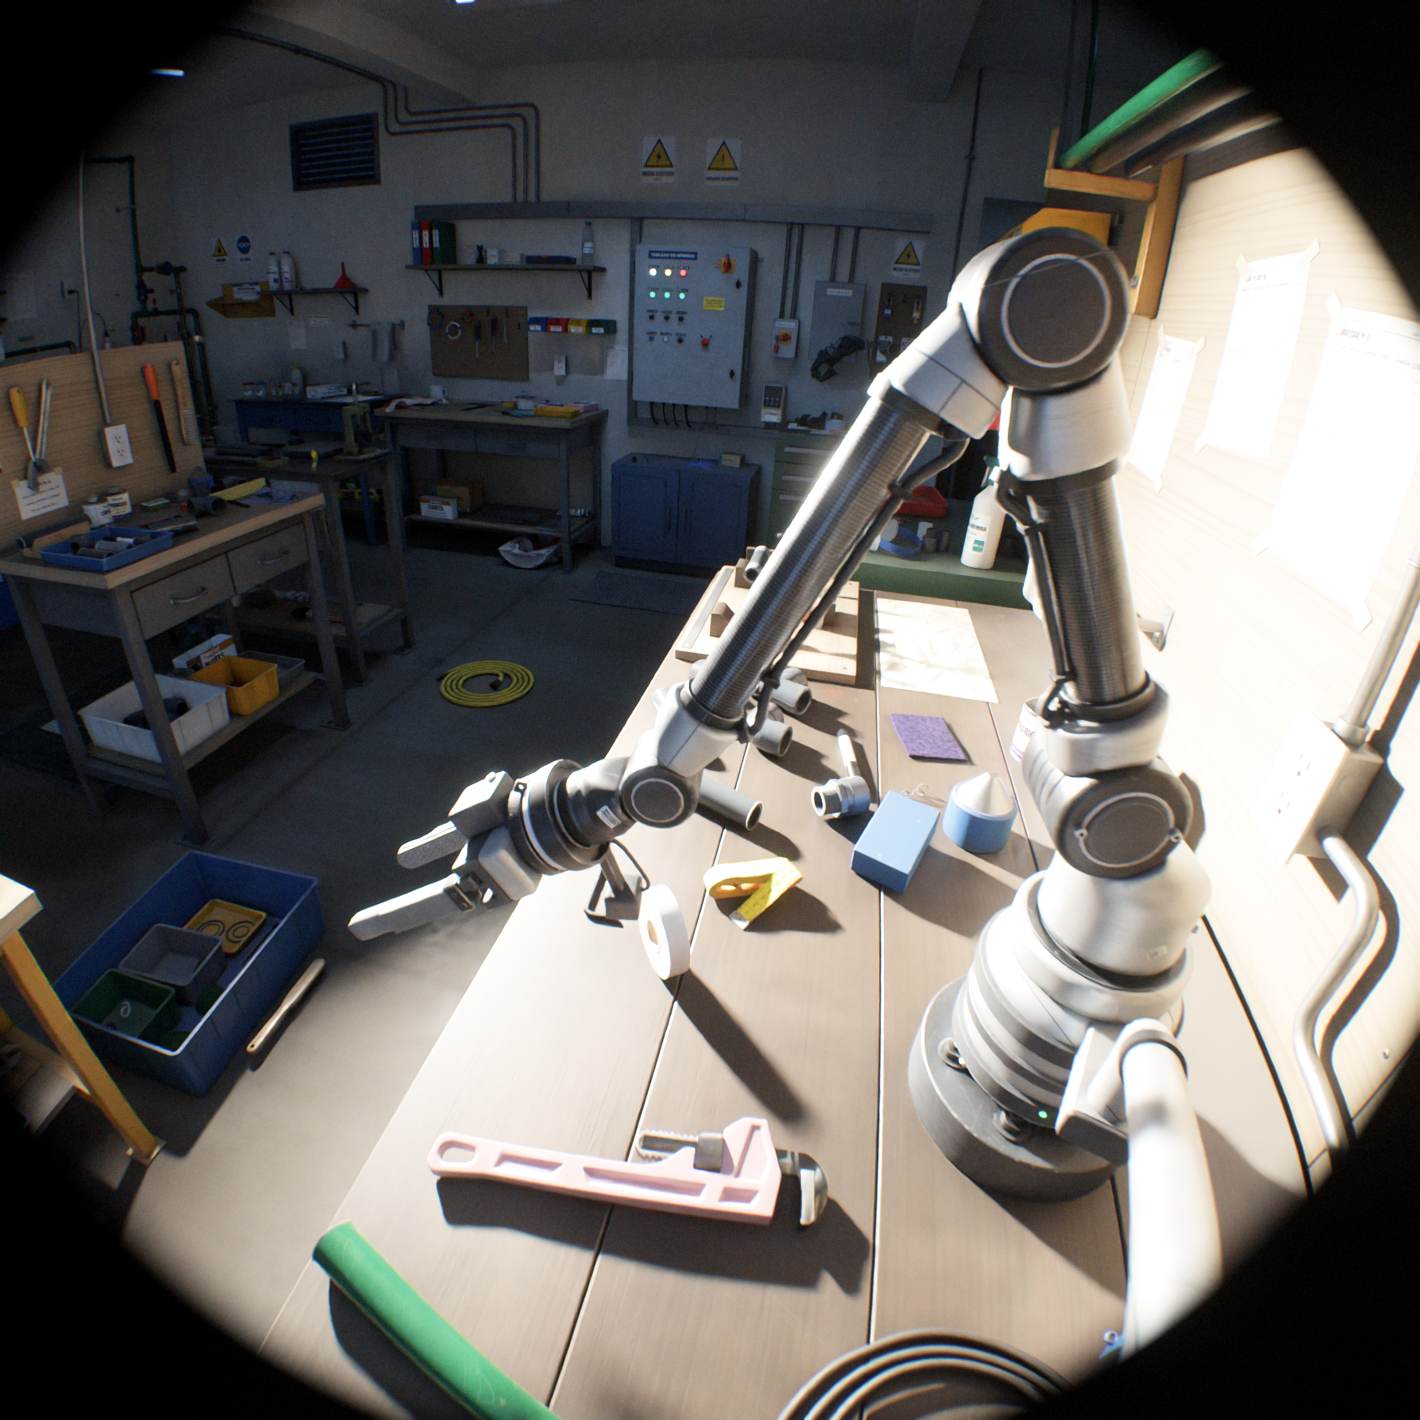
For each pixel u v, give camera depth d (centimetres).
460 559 420.2
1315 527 60.4
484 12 267.1
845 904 69.9
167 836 192.9
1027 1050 42.2
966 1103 46.7
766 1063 54.1
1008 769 93.3
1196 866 38.0
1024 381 27.2
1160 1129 21.6
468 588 378.7
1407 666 46.5
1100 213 121.0
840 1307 38.6
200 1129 120.7
